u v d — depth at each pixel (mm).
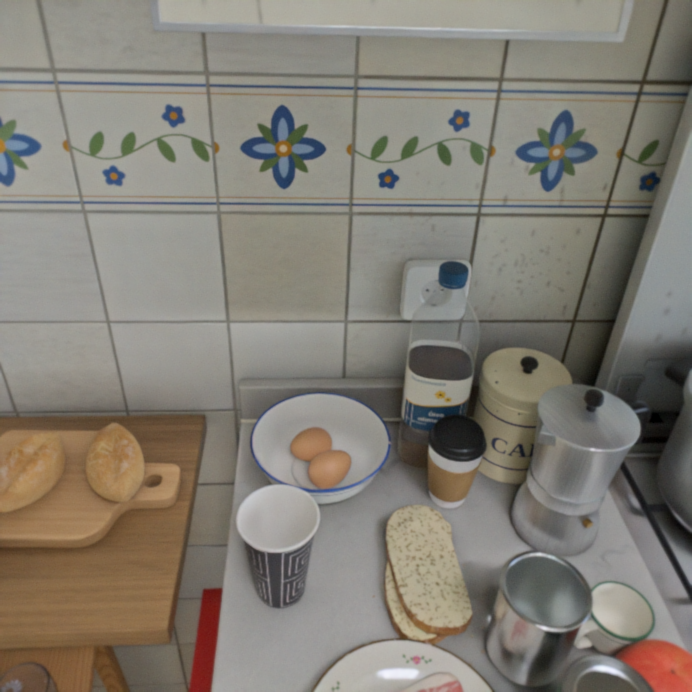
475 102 684
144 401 900
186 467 829
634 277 775
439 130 699
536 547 738
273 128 690
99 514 743
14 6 611
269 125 688
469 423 755
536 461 704
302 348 861
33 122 674
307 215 750
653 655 570
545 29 334
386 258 787
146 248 764
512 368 788
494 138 707
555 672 602
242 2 320
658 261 771
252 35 636
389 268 796
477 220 765
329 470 772
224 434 943
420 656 624
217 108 675
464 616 644
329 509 782
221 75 657
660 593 751
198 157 704
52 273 777
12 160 696
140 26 626
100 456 755
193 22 324
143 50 639
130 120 678
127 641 662
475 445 726
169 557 721
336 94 672
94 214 736
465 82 671
